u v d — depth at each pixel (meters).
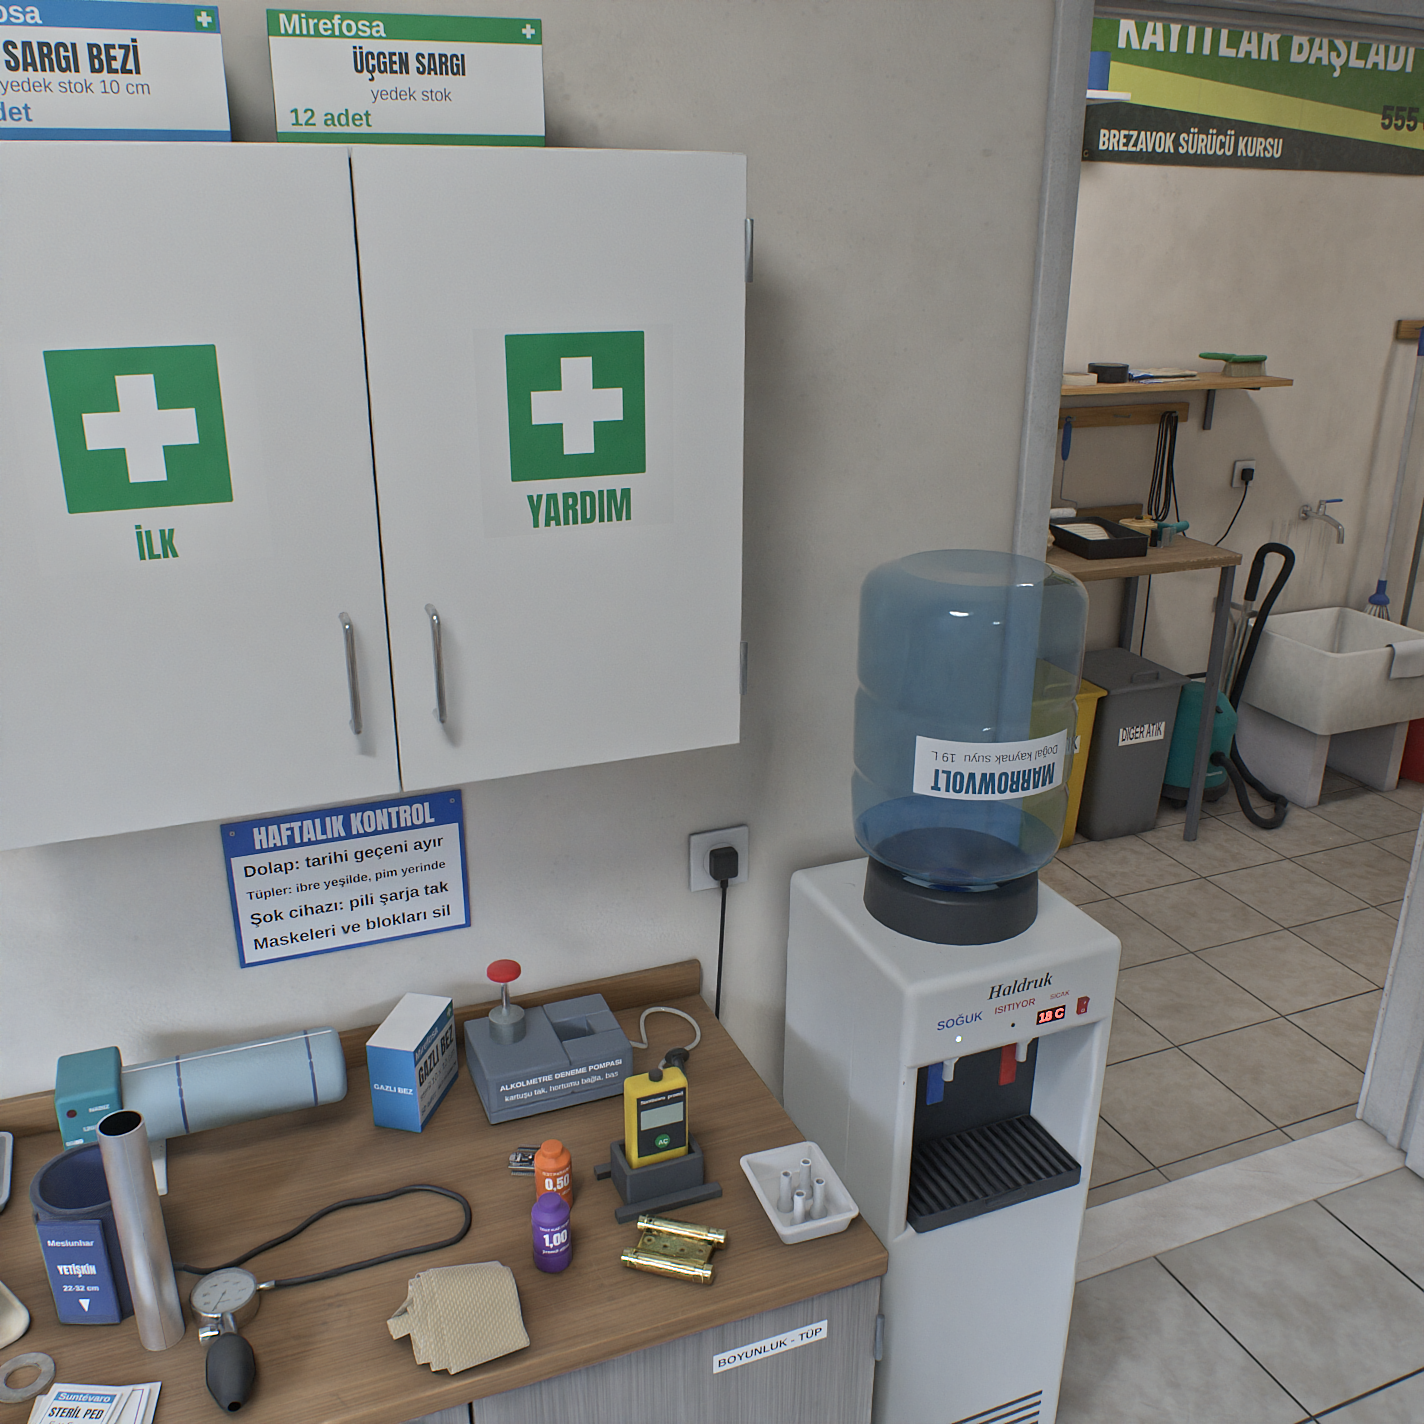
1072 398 3.959
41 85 1.068
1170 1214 2.565
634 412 1.322
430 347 1.227
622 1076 1.610
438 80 1.180
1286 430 4.318
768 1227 1.410
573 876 1.716
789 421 1.620
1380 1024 2.751
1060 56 1.580
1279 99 3.887
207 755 1.273
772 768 1.778
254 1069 1.471
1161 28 3.661
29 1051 1.517
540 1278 1.338
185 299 1.135
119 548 1.181
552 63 1.381
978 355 1.689
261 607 1.246
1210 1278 2.406
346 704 1.309
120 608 1.198
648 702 1.436
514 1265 1.355
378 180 1.162
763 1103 1.610
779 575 1.685
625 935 1.777
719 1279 1.339
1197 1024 3.182
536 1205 1.339
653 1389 1.327
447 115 1.193
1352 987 3.335
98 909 1.494
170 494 1.182
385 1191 1.458
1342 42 3.901
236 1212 1.423
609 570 1.368
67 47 1.067
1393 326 4.347
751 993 1.891
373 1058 1.528
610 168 1.234
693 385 1.336
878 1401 1.756
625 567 1.374
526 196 1.214
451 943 1.681
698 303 1.310
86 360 1.121
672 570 1.395
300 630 1.267
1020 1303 1.789
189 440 1.173
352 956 1.634
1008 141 1.607
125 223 1.098
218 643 1.242
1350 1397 2.151
